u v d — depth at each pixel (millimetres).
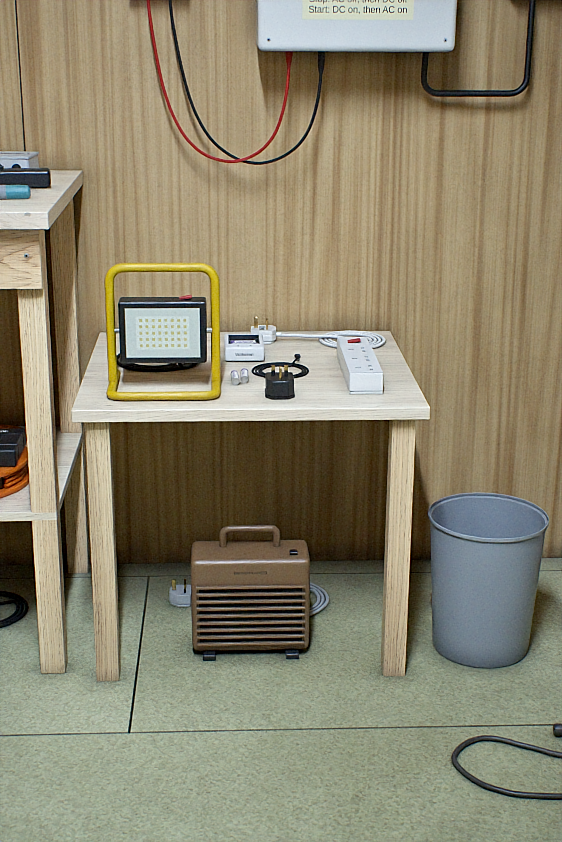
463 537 2196
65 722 2106
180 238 2485
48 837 1817
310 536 2707
